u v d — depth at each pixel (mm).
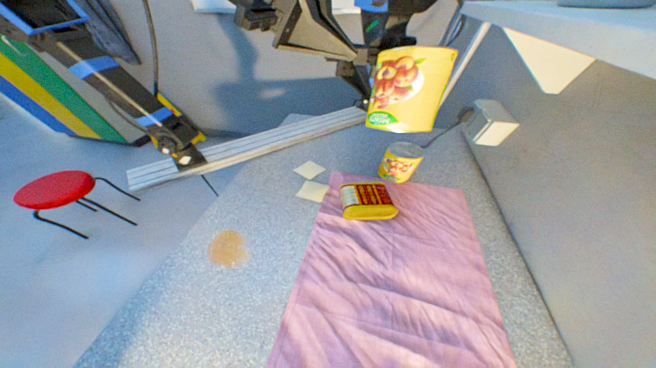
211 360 269
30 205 967
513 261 364
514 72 521
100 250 1225
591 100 325
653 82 259
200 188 1607
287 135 641
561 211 328
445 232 408
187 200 1515
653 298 216
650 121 252
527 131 434
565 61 342
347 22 1125
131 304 319
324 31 209
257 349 277
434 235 403
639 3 203
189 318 304
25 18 272
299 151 622
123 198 1535
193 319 303
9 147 2064
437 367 262
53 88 1512
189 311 311
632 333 225
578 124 335
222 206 464
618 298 242
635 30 111
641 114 262
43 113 1839
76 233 1217
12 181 1686
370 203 402
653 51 102
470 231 409
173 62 1587
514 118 481
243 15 165
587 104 329
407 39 272
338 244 391
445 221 428
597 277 265
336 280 342
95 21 1308
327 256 373
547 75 364
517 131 462
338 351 274
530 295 323
